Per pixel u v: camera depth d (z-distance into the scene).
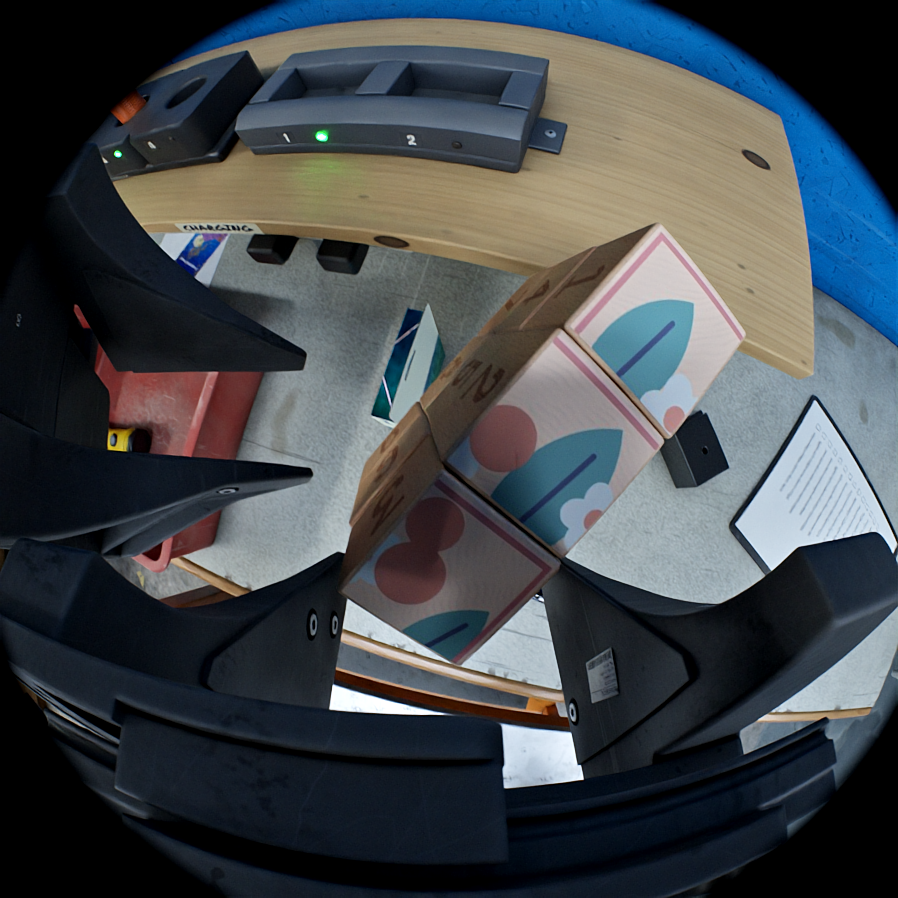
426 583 0.122
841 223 0.322
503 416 0.114
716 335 0.116
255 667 0.070
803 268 0.223
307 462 0.487
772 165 0.230
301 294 0.502
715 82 0.238
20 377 0.059
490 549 0.121
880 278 0.354
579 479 0.121
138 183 0.260
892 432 0.445
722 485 0.460
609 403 0.116
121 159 0.225
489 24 0.253
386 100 0.200
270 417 0.493
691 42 0.204
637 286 0.110
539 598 0.447
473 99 0.229
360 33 0.260
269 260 0.284
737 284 0.225
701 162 0.232
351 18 0.261
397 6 0.244
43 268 0.061
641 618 0.076
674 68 0.241
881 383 0.451
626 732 0.076
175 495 0.095
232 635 0.065
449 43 0.252
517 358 0.122
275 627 0.082
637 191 0.233
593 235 0.232
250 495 0.144
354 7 0.244
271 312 0.503
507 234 0.234
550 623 0.136
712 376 0.119
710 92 0.237
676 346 0.115
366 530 0.137
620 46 0.247
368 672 1.057
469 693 1.040
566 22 0.236
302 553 0.481
